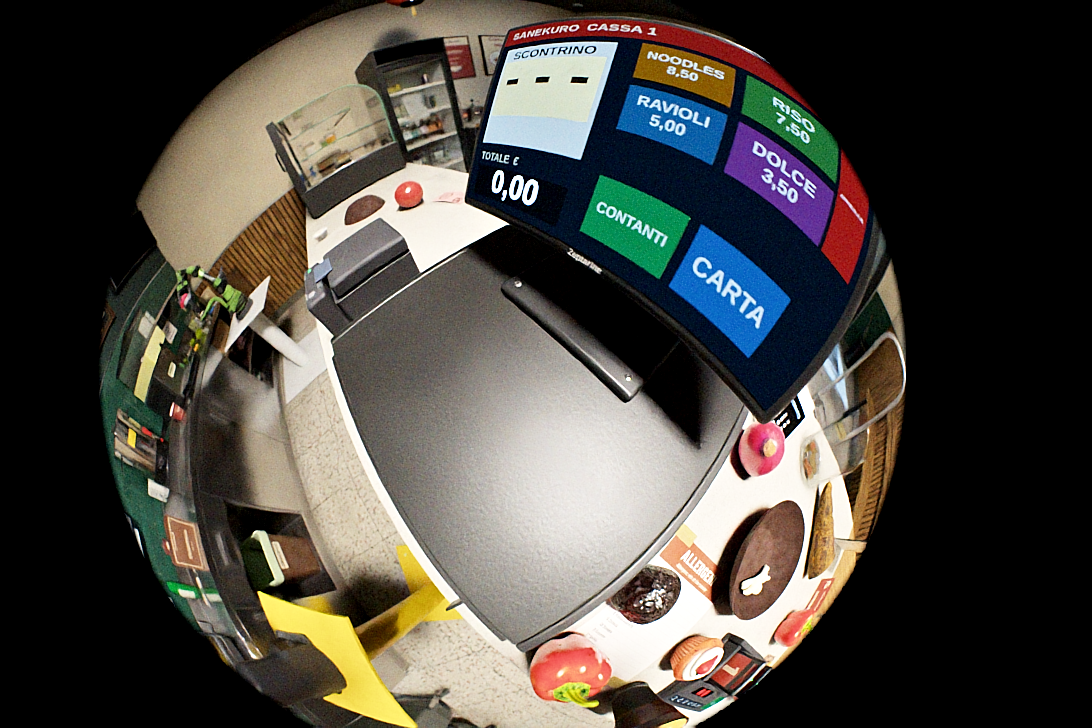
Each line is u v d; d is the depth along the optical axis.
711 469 0.160
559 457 0.190
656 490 0.164
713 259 0.100
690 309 0.124
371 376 0.249
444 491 0.187
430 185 0.735
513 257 0.307
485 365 0.237
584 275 0.248
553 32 0.065
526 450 0.196
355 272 0.318
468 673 0.607
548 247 0.310
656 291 0.139
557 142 0.139
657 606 0.127
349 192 0.870
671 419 0.188
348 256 0.332
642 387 0.199
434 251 0.503
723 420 0.177
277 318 2.075
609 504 0.166
